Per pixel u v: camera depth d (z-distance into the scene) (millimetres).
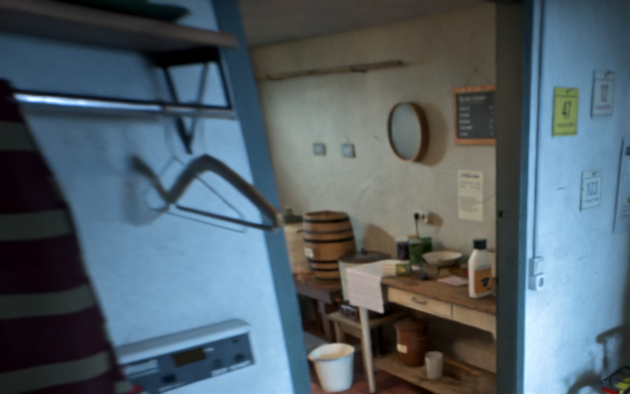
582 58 2048
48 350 844
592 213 2392
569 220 2267
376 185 3739
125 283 1113
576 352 2618
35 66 960
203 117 928
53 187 809
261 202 860
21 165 774
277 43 4013
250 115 1198
